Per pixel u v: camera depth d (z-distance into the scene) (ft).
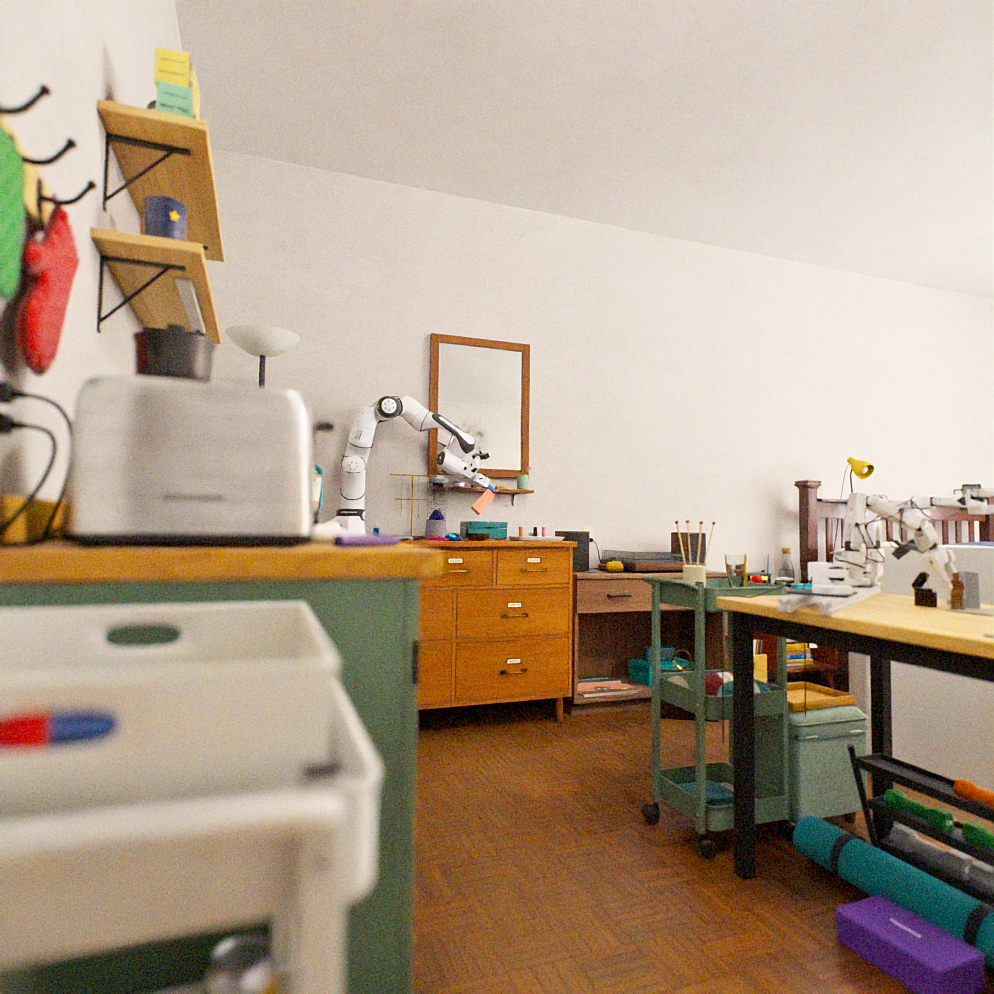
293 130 9.516
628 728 9.793
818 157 10.017
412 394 10.896
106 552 2.190
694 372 12.876
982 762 7.537
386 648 2.507
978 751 7.556
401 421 10.810
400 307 10.895
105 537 2.254
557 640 9.935
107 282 4.600
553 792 7.395
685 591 6.414
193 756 1.199
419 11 7.278
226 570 2.313
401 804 2.504
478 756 8.516
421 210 11.099
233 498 2.395
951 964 4.184
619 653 11.932
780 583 6.460
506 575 9.700
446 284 11.191
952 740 7.648
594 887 5.456
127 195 5.153
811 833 5.834
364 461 9.899
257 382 10.063
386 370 10.764
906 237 12.698
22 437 3.066
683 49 7.799
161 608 2.080
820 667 11.813
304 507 2.530
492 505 11.292
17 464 3.014
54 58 3.336
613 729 9.736
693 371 12.869
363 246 10.728
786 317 13.748
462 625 9.432
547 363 11.781
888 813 5.722
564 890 5.404
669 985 4.298
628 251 12.481
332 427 2.748
